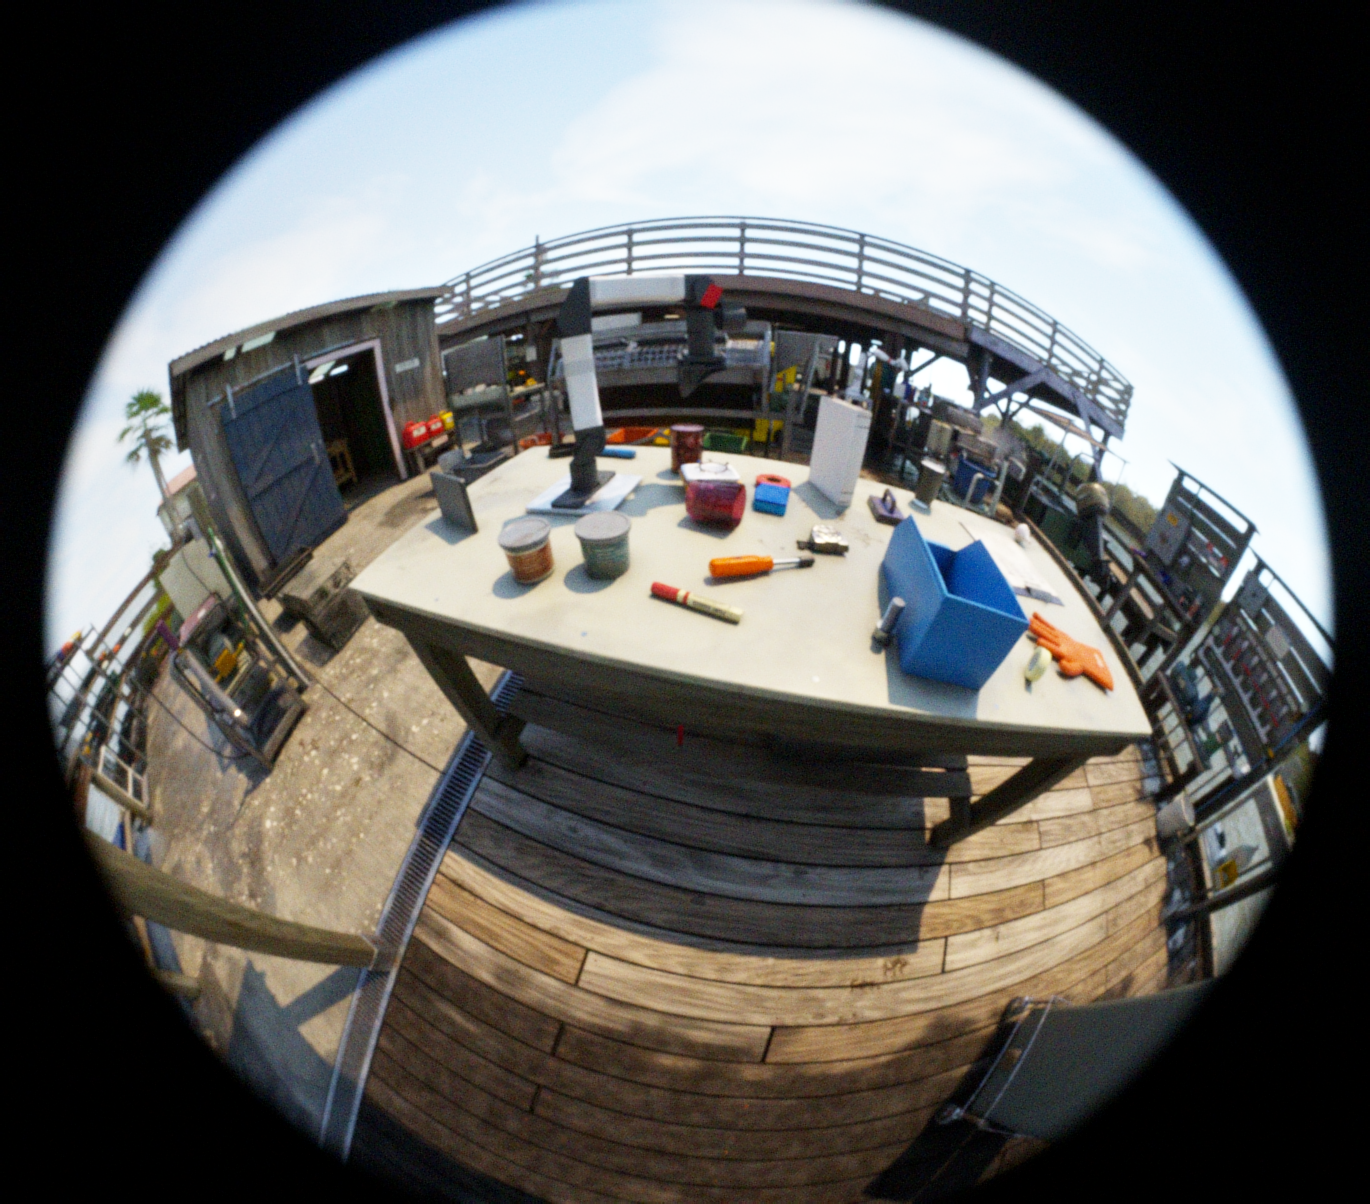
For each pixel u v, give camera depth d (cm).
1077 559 312.0
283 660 104.1
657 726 102.0
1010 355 299.5
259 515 153.8
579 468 68.0
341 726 111.0
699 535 62.4
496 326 449.3
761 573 54.8
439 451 407.5
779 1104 27.1
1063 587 60.3
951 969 52.4
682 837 100.0
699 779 115.3
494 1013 46.4
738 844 98.2
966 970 49.9
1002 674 39.8
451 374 255.9
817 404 740.2
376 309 199.3
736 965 68.2
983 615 31.3
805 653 43.1
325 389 295.6
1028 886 64.9
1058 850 70.3
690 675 40.8
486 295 382.3
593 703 105.9
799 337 183.7
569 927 74.8
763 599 50.3
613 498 70.7
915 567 42.3
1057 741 34.6
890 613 41.8
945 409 265.1
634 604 48.8
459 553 58.7
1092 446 305.0
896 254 242.2
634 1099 30.0
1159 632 171.4
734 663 41.8
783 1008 55.7
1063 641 41.9
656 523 65.4
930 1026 37.8
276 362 103.5
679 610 48.2
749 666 41.5
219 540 54.1
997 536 74.7
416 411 335.8
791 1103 26.7
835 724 42.2
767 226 267.0
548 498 71.7
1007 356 303.8
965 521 79.6
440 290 242.7
